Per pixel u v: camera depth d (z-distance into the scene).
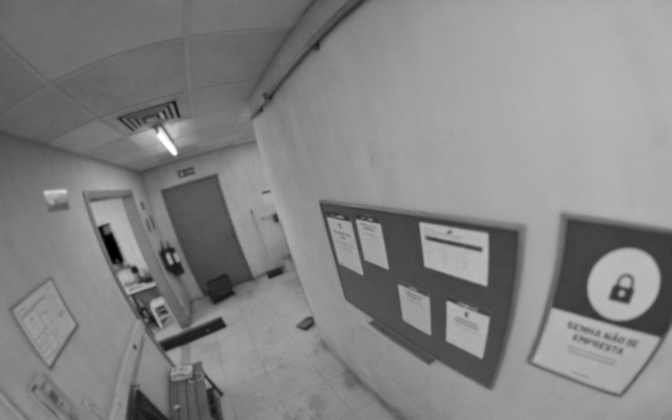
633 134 0.165
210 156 3.761
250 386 1.873
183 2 0.435
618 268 0.231
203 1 0.473
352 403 1.570
